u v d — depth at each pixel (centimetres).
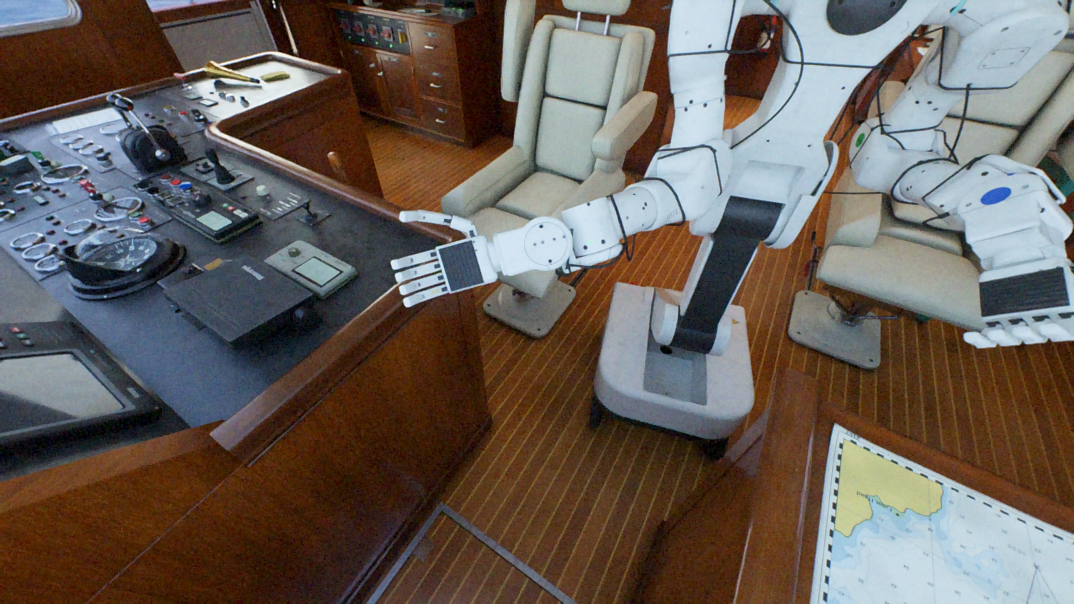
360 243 96.1
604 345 142.4
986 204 55.4
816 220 263.0
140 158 116.8
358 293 84.1
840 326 185.7
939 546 53.5
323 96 173.5
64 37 212.2
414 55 297.1
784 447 59.9
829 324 188.6
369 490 101.3
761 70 402.6
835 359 184.2
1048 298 47.7
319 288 81.8
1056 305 46.9
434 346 101.0
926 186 67.9
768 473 57.5
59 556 46.8
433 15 281.9
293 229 100.0
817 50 64.9
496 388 172.6
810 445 60.4
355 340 73.1
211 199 103.9
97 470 48.4
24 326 68.3
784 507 54.0
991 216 54.1
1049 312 47.4
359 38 322.4
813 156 77.6
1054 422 162.6
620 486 144.3
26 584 45.1
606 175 161.6
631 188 69.0
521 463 149.9
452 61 282.5
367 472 97.2
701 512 90.7
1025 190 52.4
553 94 164.7
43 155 118.9
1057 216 52.7
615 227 63.2
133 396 62.0
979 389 173.3
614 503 140.2
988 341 48.4
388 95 337.0
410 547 130.4
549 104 166.7
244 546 71.6
